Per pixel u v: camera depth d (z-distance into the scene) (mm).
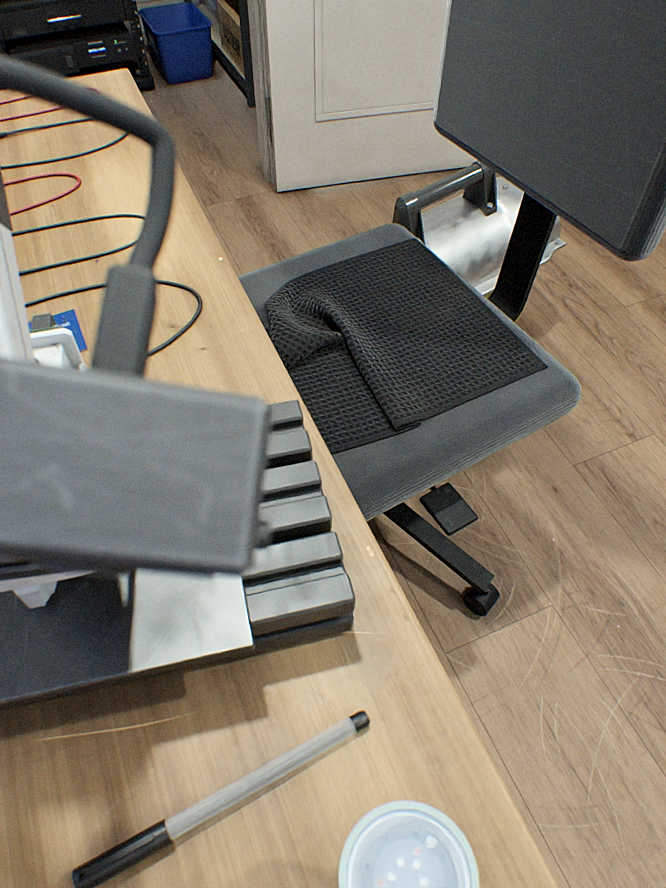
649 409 1425
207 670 322
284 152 1865
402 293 924
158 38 2326
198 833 277
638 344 1558
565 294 1676
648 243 698
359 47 1685
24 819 278
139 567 74
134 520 73
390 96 1815
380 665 325
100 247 547
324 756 297
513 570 1174
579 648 1082
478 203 1283
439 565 1180
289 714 309
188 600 293
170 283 512
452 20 788
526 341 867
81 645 279
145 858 265
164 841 266
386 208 1923
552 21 664
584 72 657
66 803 283
